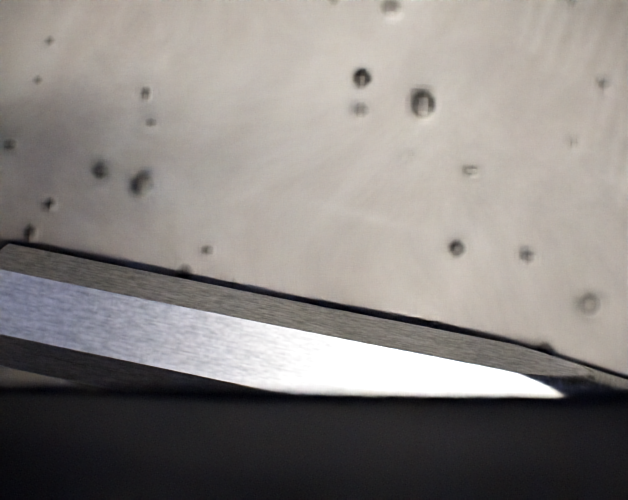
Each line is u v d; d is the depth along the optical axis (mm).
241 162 237
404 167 237
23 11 239
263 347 216
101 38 239
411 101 238
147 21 239
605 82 239
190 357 215
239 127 238
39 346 216
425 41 239
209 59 239
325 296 235
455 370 216
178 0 240
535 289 235
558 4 240
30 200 236
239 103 238
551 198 237
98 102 238
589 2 241
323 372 215
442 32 240
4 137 237
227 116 238
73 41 239
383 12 240
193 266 235
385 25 240
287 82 238
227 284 235
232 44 239
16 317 216
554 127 238
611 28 240
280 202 236
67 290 216
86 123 237
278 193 237
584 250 236
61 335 216
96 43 239
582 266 236
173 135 237
